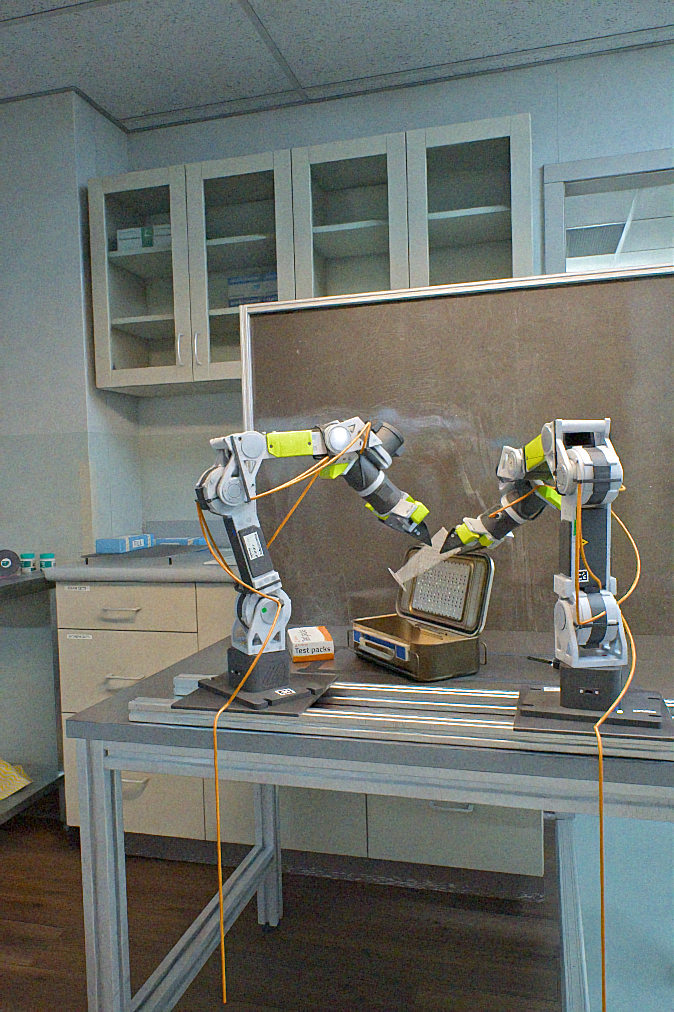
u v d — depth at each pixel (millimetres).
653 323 1633
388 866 2102
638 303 1640
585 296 1669
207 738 1127
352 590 1856
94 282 2462
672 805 965
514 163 2100
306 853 2165
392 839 2019
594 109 2349
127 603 2194
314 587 1884
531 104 2397
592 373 1673
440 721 1043
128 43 2205
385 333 1800
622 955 1773
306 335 1856
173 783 2184
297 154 2262
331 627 1853
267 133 2630
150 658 2183
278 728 1107
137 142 2761
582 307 1672
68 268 2490
